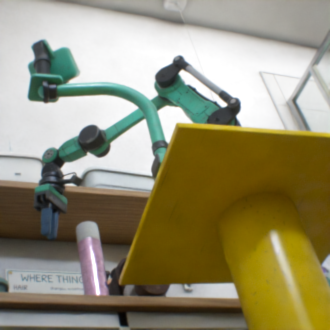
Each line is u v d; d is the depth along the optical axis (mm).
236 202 1102
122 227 1794
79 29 2548
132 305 1258
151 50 2604
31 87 1242
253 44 2904
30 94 1253
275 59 2873
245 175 1061
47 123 2111
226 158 1022
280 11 2884
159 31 2726
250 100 2579
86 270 1319
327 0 2885
